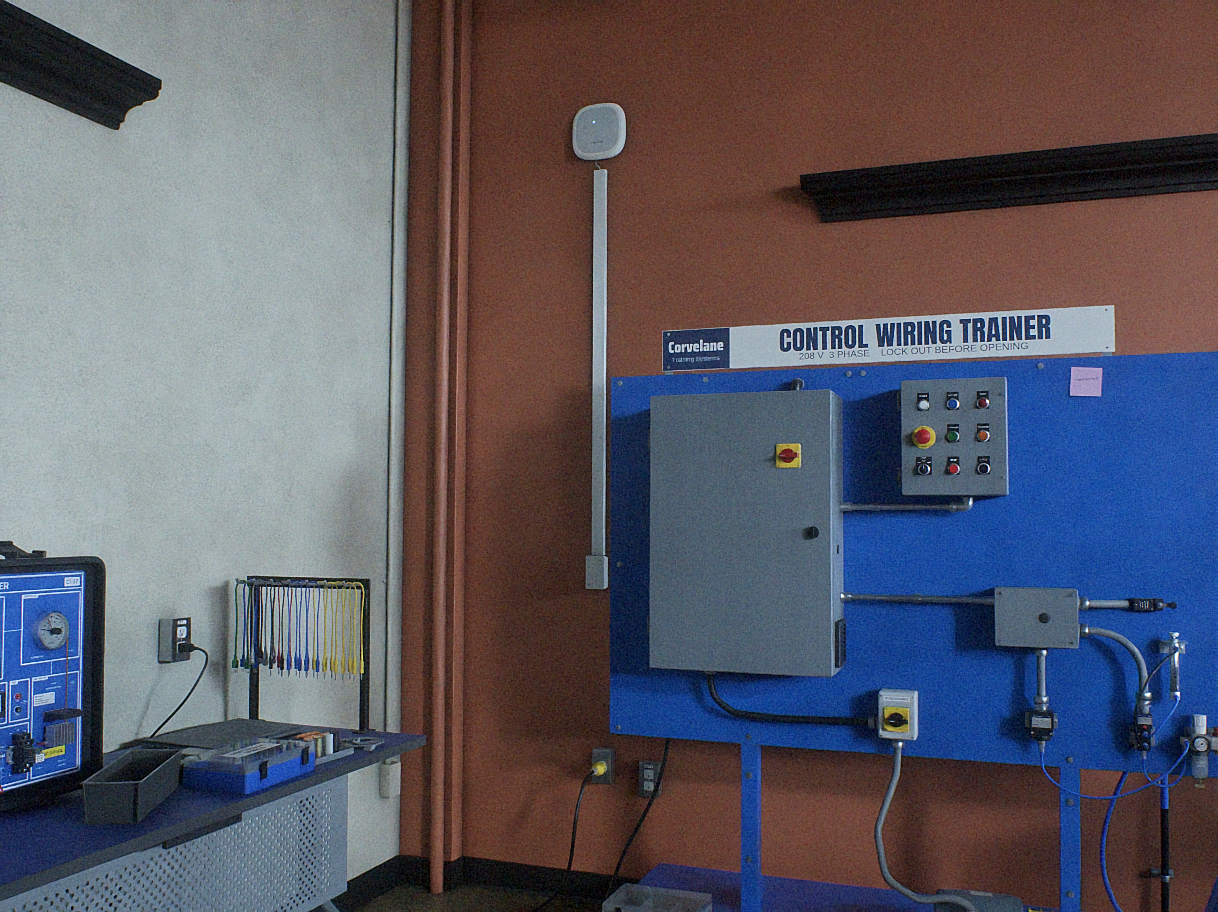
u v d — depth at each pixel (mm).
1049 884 3217
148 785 2057
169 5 2898
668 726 3197
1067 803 2802
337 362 3613
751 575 2925
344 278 3657
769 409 2931
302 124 3447
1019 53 3367
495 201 3998
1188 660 2720
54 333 2540
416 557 3955
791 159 3610
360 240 3749
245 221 3186
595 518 3771
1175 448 2755
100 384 2669
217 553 3057
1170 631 2738
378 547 3830
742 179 3667
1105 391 2821
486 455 3958
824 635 2848
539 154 3944
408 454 3989
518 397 3924
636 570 3257
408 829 3912
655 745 3676
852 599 2972
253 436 3209
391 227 3937
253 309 3216
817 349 3102
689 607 2982
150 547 2818
